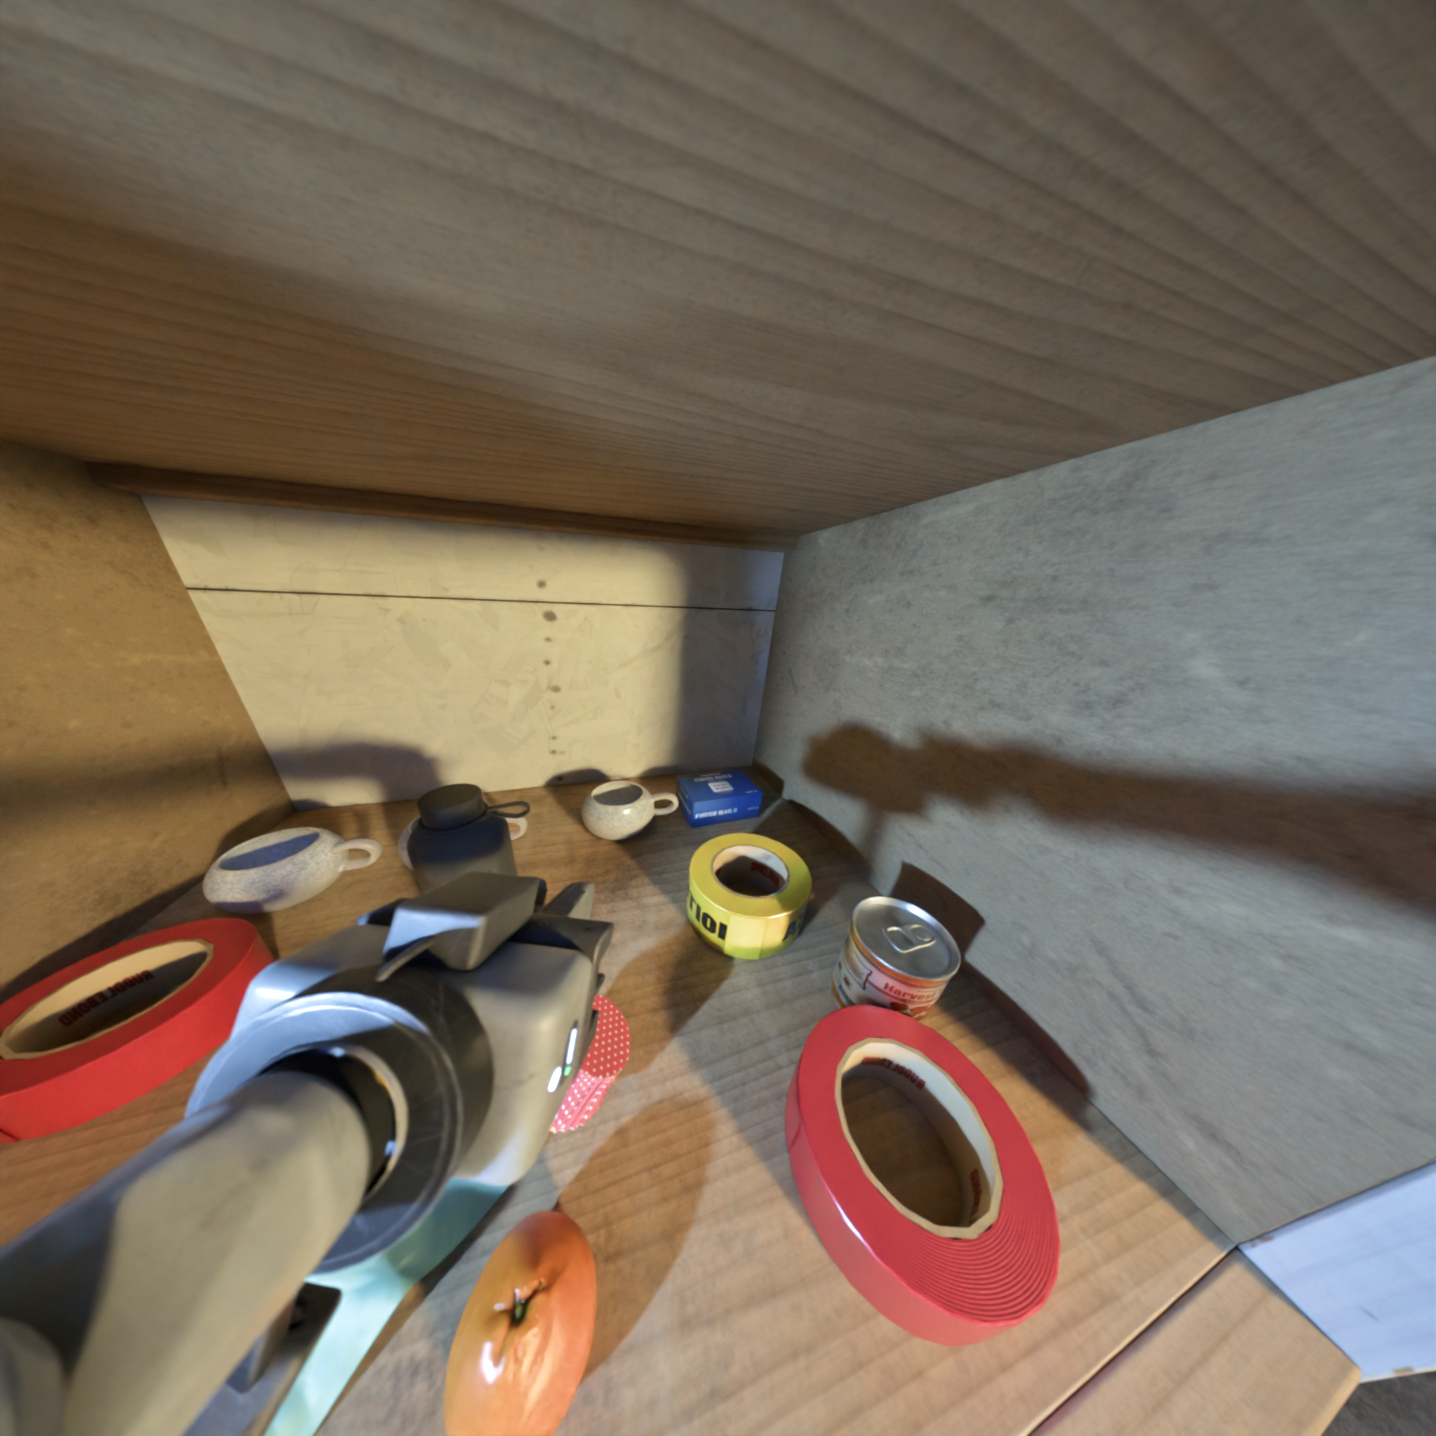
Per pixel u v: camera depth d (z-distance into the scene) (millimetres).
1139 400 173
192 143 87
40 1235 56
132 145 88
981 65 70
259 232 109
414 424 230
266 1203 63
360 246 112
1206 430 189
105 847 328
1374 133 77
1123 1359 164
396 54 71
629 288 123
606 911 387
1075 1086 259
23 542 291
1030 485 263
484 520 430
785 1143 225
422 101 78
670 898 408
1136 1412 153
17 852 278
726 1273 181
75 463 324
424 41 70
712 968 332
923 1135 231
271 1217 62
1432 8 61
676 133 82
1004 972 301
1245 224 95
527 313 136
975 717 311
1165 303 120
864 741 439
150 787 364
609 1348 161
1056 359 148
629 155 86
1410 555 144
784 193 93
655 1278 179
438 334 149
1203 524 192
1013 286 116
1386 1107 155
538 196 96
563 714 595
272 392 199
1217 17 63
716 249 108
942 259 108
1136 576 216
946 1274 157
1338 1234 167
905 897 394
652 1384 154
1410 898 148
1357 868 158
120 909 335
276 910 365
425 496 403
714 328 139
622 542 514
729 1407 151
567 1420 147
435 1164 81
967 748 319
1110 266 108
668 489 341
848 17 65
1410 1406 457
